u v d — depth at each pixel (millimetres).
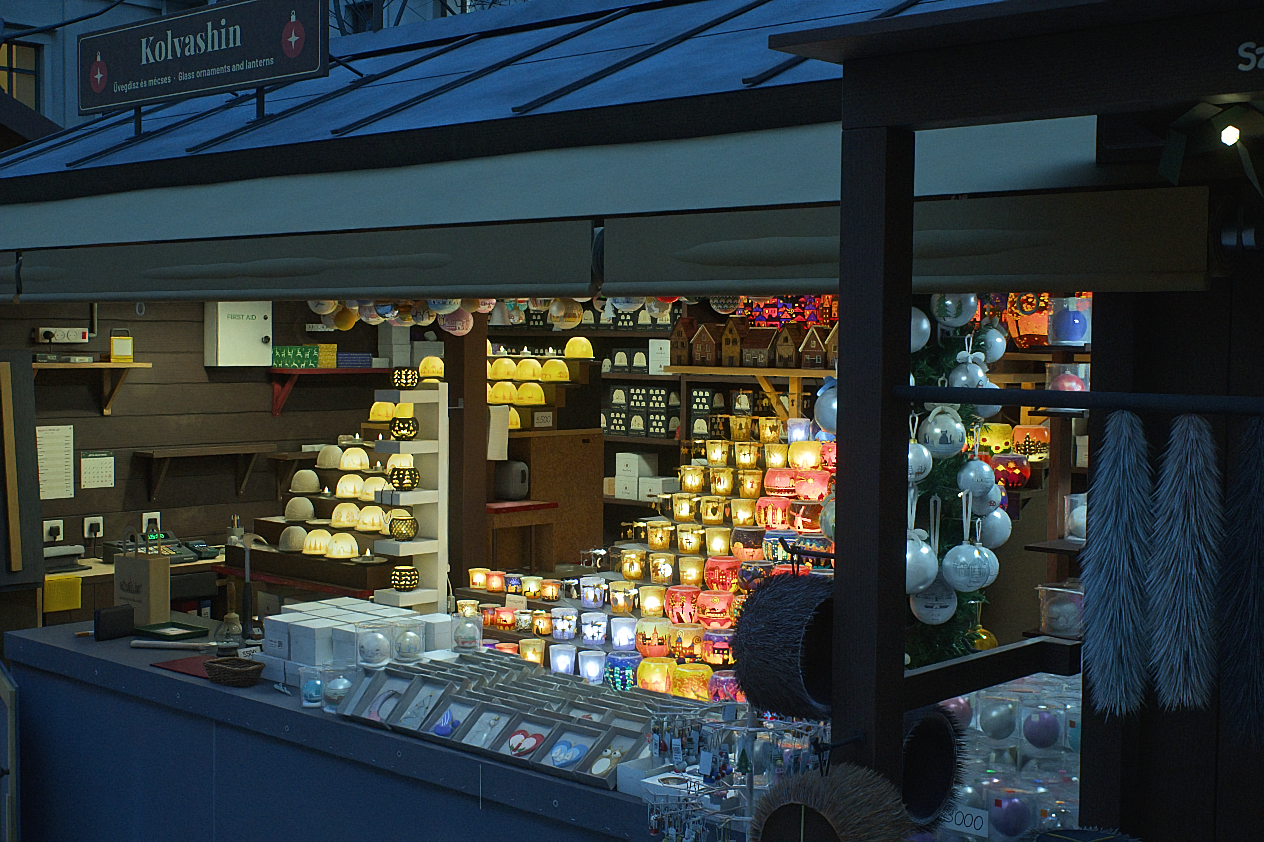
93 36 6001
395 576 4884
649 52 4496
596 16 5710
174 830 4536
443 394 4928
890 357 2105
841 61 2127
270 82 5274
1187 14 1798
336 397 7730
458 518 5152
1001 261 2391
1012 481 4379
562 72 4666
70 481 6743
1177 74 1815
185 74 5602
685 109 3802
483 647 4449
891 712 2143
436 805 3771
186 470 7147
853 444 2123
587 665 4309
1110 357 2486
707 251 2764
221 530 7293
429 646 4465
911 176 2122
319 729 4041
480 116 4307
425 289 3251
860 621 2125
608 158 3801
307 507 5588
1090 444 2513
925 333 3357
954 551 3378
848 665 2140
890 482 2117
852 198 2112
